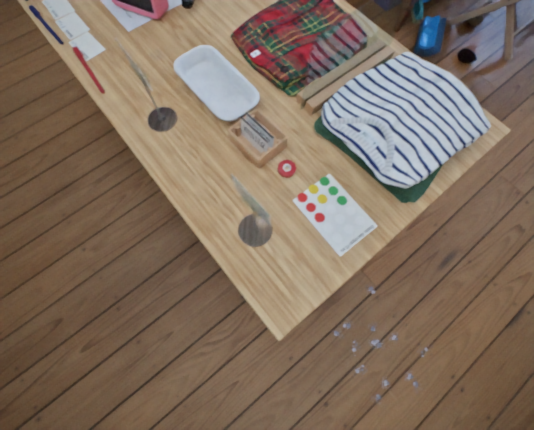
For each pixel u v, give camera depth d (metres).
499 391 1.113
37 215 1.335
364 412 1.087
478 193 1.386
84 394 1.100
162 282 1.240
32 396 1.097
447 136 0.538
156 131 0.598
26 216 1.333
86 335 1.168
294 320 0.480
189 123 0.605
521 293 1.234
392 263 1.274
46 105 1.538
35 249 1.283
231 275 0.503
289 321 0.479
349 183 0.562
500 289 1.239
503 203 1.370
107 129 1.491
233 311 1.205
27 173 1.405
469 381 1.123
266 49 0.642
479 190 1.396
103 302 1.211
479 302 1.221
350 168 0.573
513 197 1.381
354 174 0.568
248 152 0.552
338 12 0.699
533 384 1.122
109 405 1.088
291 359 1.146
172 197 0.550
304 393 1.107
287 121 0.608
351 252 0.518
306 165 0.574
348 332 1.180
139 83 0.639
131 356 1.144
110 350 1.151
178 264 1.266
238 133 0.580
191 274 1.253
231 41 0.681
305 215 0.539
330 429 1.068
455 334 1.179
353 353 1.154
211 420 1.075
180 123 0.605
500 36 1.722
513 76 1.624
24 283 1.235
